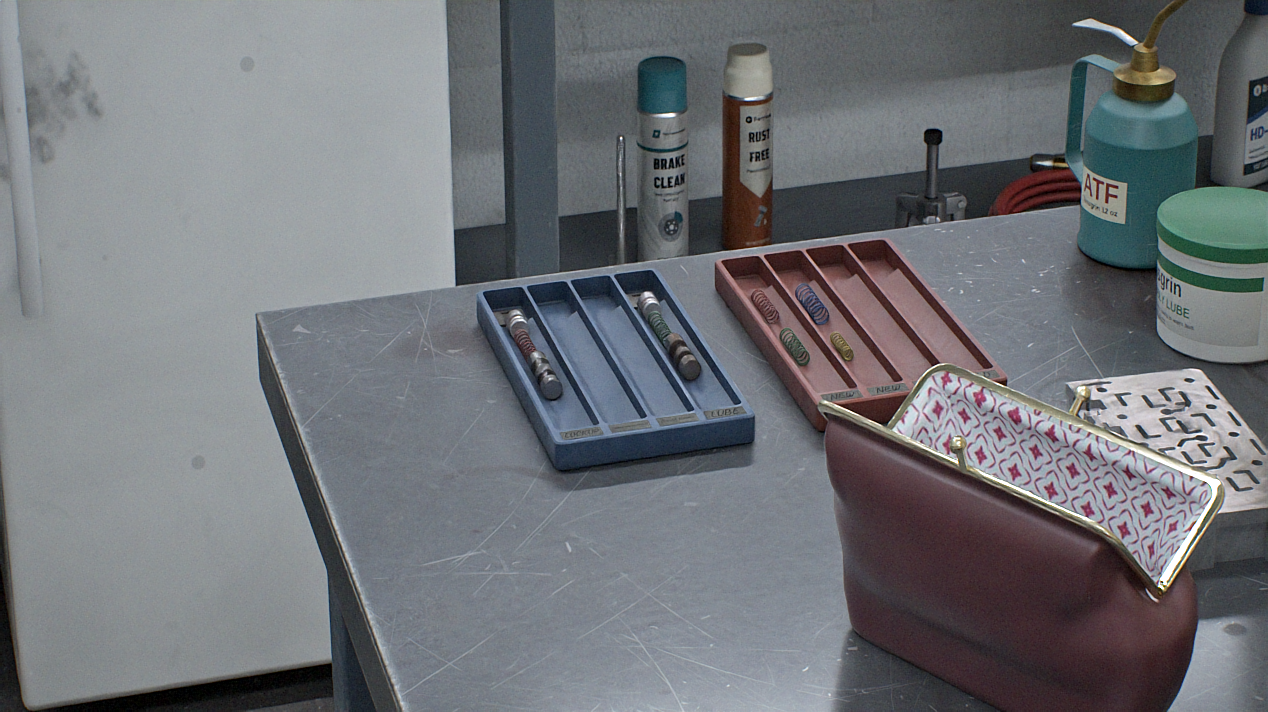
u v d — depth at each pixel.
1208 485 1.490
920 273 2.001
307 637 3.274
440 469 1.758
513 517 1.706
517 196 3.160
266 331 1.930
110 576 3.183
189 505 3.179
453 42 3.816
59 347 3.076
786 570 1.648
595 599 1.623
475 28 3.818
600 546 1.675
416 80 3.083
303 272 3.123
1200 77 4.141
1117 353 1.888
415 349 1.904
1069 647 1.460
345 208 3.111
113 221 3.045
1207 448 1.702
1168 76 1.980
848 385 1.826
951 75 4.032
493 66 3.844
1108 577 1.441
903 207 3.615
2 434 3.095
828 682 1.545
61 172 3.011
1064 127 4.108
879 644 1.572
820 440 1.786
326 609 3.269
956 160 4.079
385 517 1.707
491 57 3.838
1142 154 1.969
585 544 1.677
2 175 2.995
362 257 3.135
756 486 1.736
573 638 1.586
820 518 1.701
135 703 3.313
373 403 1.836
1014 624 1.474
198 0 2.989
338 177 3.096
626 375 1.826
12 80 2.902
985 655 1.511
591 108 3.901
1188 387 1.772
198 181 3.055
